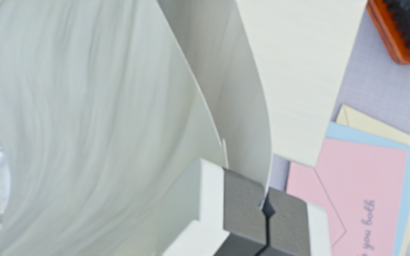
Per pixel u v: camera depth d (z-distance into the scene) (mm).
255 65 196
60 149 339
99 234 230
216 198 149
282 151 472
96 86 280
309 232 157
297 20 472
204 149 181
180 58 197
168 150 208
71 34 300
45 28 327
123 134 252
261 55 465
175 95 203
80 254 226
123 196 239
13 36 359
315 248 154
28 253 308
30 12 343
